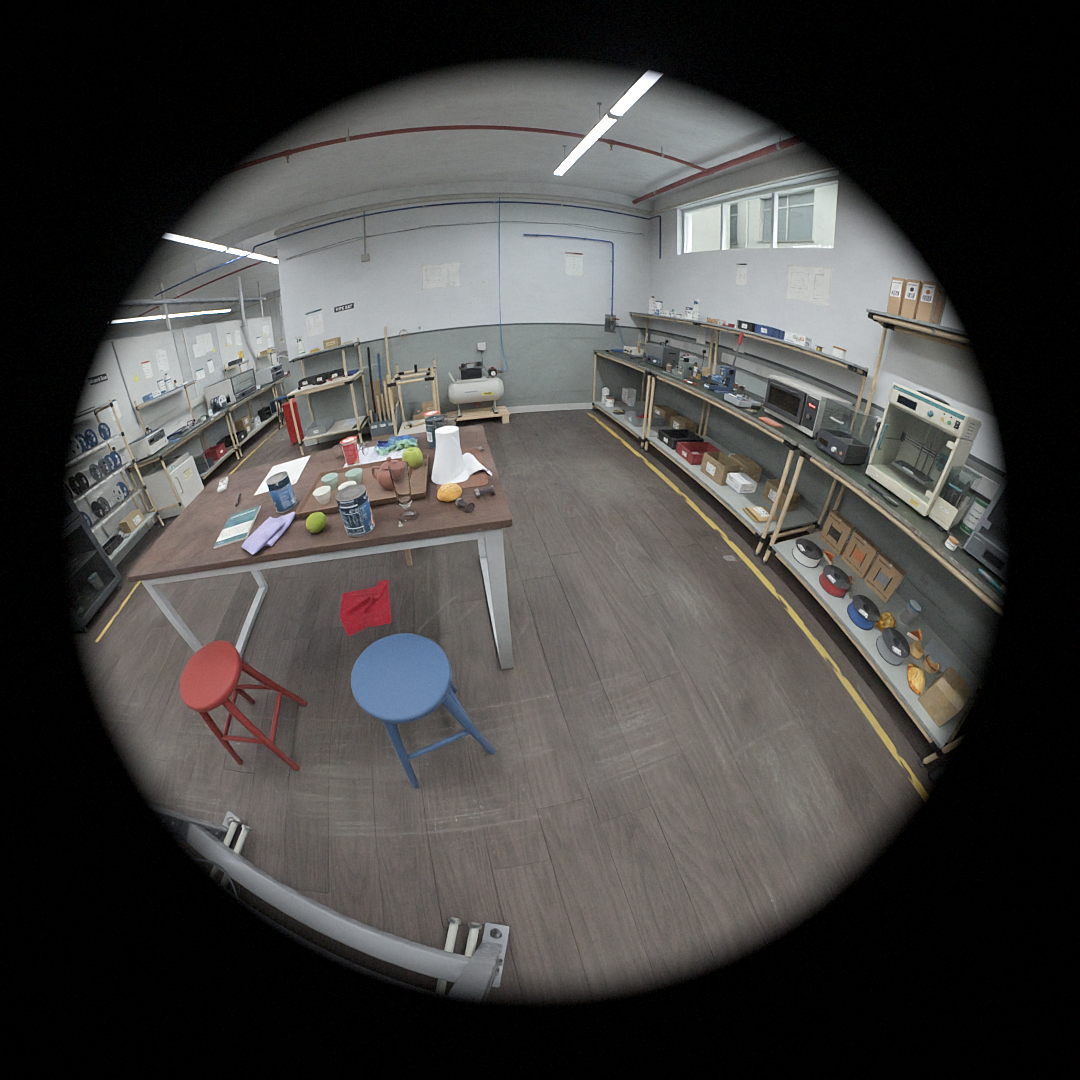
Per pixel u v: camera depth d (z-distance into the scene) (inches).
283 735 39.89
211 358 128.14
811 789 30.95
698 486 104.96
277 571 72.20
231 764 32.93
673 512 92.37
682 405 140.92
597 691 51.01
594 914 23.11
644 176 82.45
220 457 126.44
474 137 58.08
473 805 35.89
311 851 26.15
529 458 119.81
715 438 123.97
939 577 41.63
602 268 129.48
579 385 162.43
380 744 42.10
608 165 77.23
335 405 139.01
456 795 36.93
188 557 30.77
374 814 32.93
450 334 135.43
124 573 65.50
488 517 37.24
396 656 35.96
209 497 44.45
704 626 60.37
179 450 110.41
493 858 29.71
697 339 118.40
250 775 32.59
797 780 32.87
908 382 42.80
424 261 112.88
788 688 46.58
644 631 60.46
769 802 31.44
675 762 39.87
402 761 34.10
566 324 143.51
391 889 24.45
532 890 26.15
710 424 125.14
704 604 64.92
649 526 87.02
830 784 30.48
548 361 152.50
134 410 76.55
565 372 157.25
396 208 94.42
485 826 33.45
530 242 117.17
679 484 105.66
